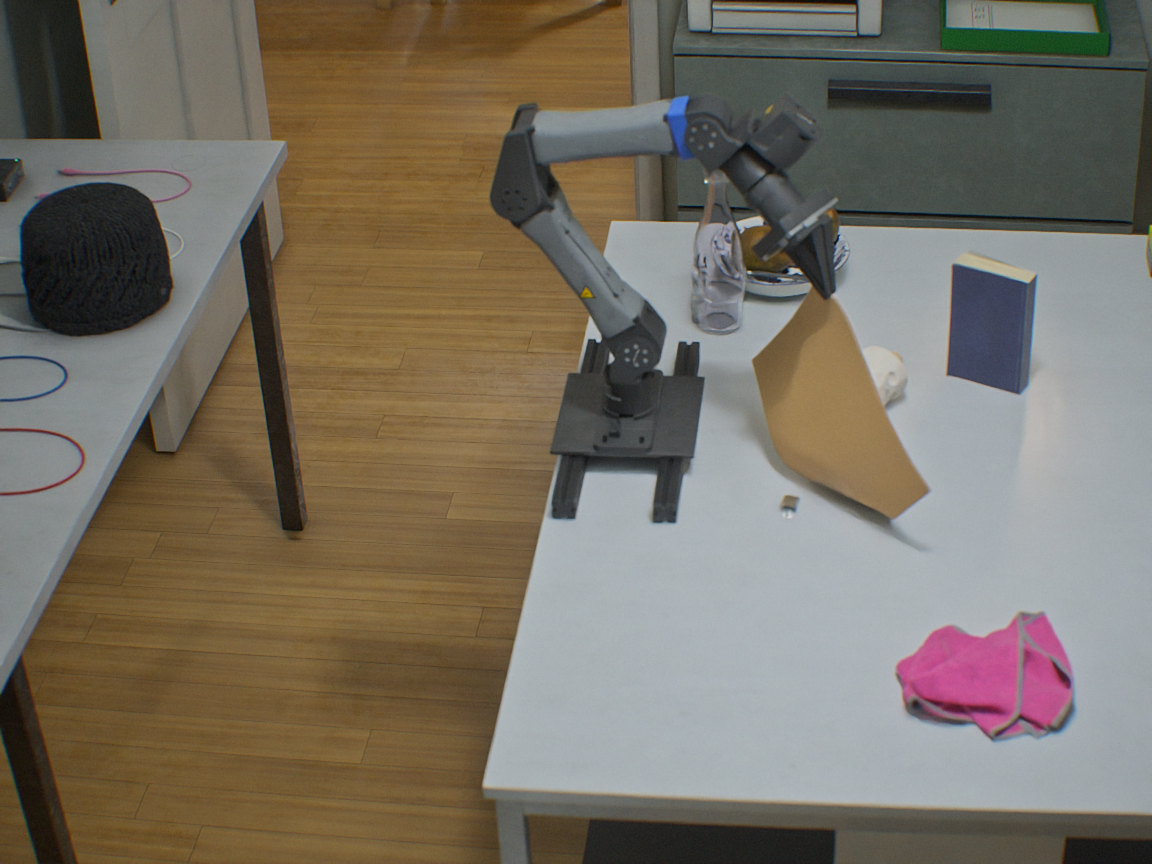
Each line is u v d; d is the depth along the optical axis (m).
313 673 3.588
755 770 2.306
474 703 3.510
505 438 4.151
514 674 2.457
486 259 4.739
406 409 4.250
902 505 2.593
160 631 3.696
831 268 2.607
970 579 2.565
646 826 2.937
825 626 2.504
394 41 5.769
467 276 4.680
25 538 2.653
